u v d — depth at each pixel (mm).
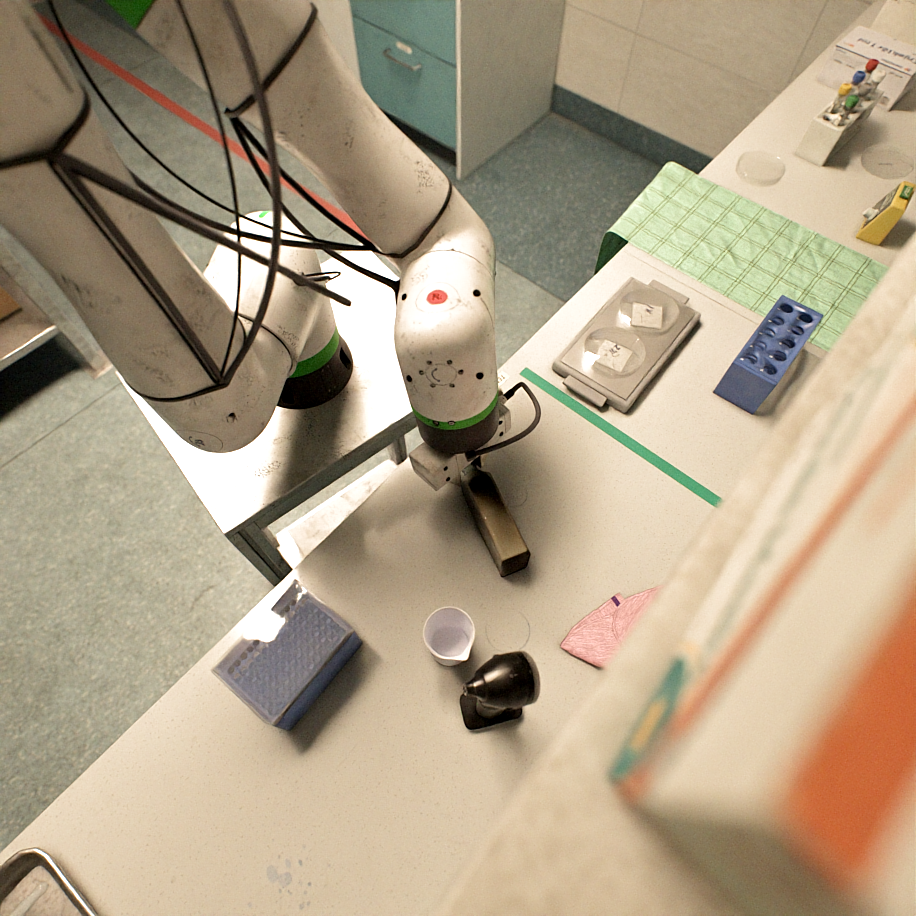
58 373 2011
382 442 898
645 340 922
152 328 508
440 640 720
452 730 678
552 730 679
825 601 112
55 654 1579
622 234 1059
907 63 1198
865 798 73
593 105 2575
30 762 1460
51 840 627
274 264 454
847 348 309
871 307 323
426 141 2568
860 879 69
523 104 2543
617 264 1031
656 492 823
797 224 1079
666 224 1077
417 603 746
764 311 981
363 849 624
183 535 1740
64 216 415
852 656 83
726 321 971
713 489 826
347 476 1836
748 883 100
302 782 652
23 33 350
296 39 477
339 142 535
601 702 227
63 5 3104
